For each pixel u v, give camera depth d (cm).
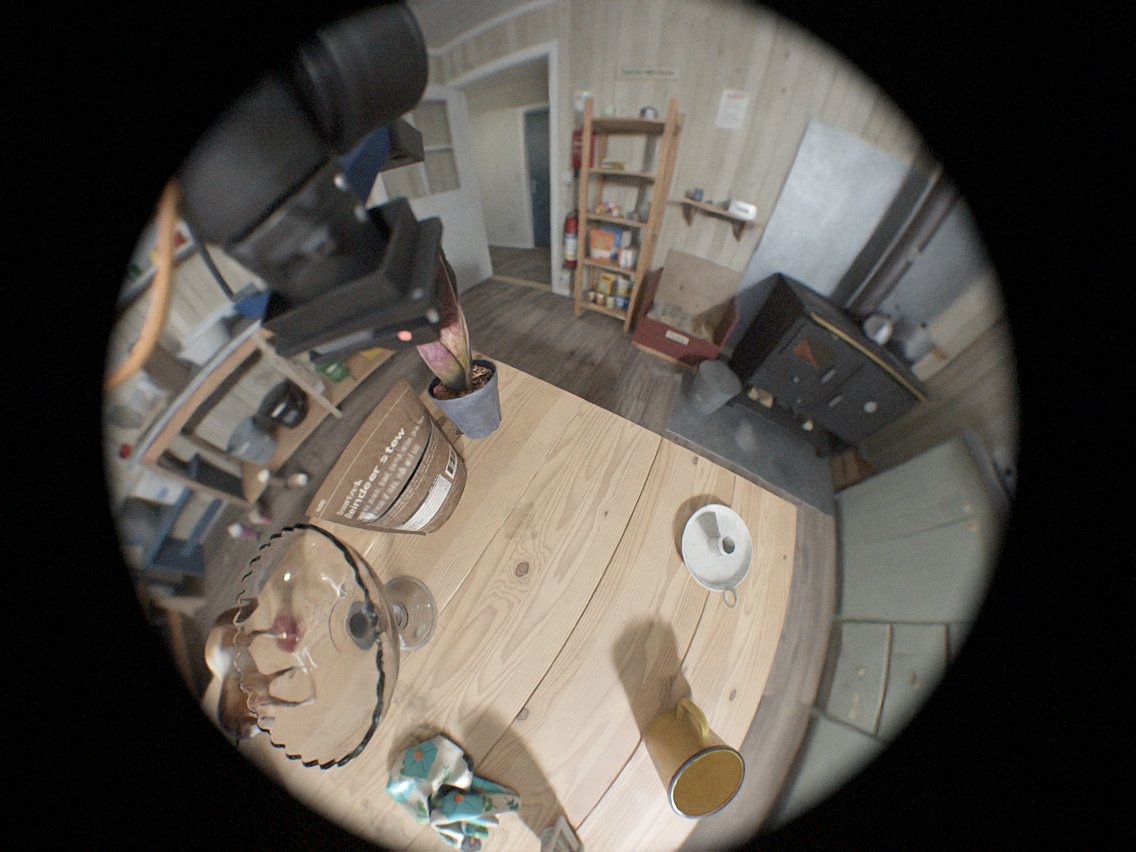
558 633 21.3
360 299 6.9
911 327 39.9
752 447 116.0
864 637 33.6
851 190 40.1
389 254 6.5
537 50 49.6
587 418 38.9
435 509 25.0
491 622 21.7
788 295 83.0
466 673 17.8
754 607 20.9
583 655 19.7
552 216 152.4
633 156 93.7
